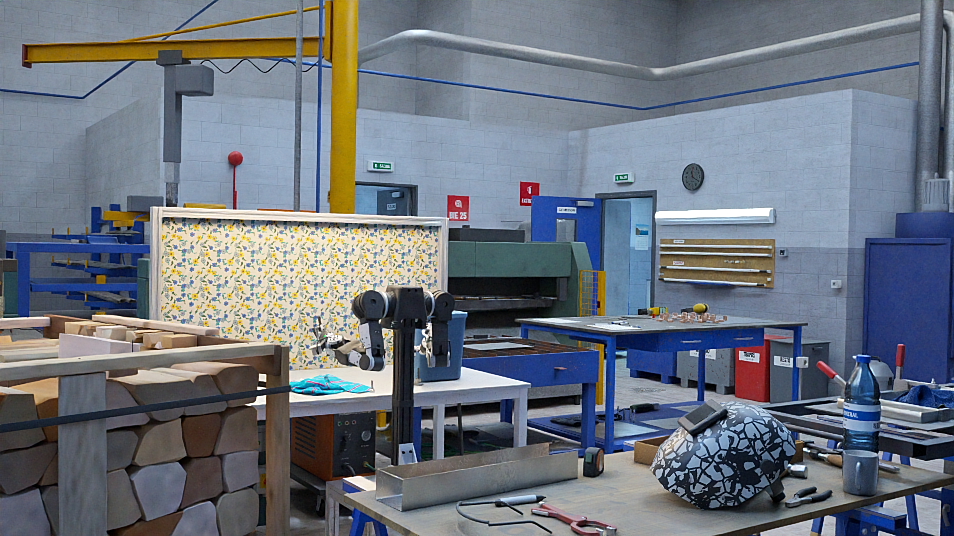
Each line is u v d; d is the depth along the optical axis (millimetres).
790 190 8730
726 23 14964
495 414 7513
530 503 2035
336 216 4241
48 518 1826
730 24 14892
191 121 8996
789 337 8550
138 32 12597
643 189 10441
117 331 2525
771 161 8921
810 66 13587
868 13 12782
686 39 15717
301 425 4934
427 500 1989
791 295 8714
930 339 7808
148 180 9230
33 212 11939
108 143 10959
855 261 8270
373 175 10109
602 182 11046
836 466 2447
